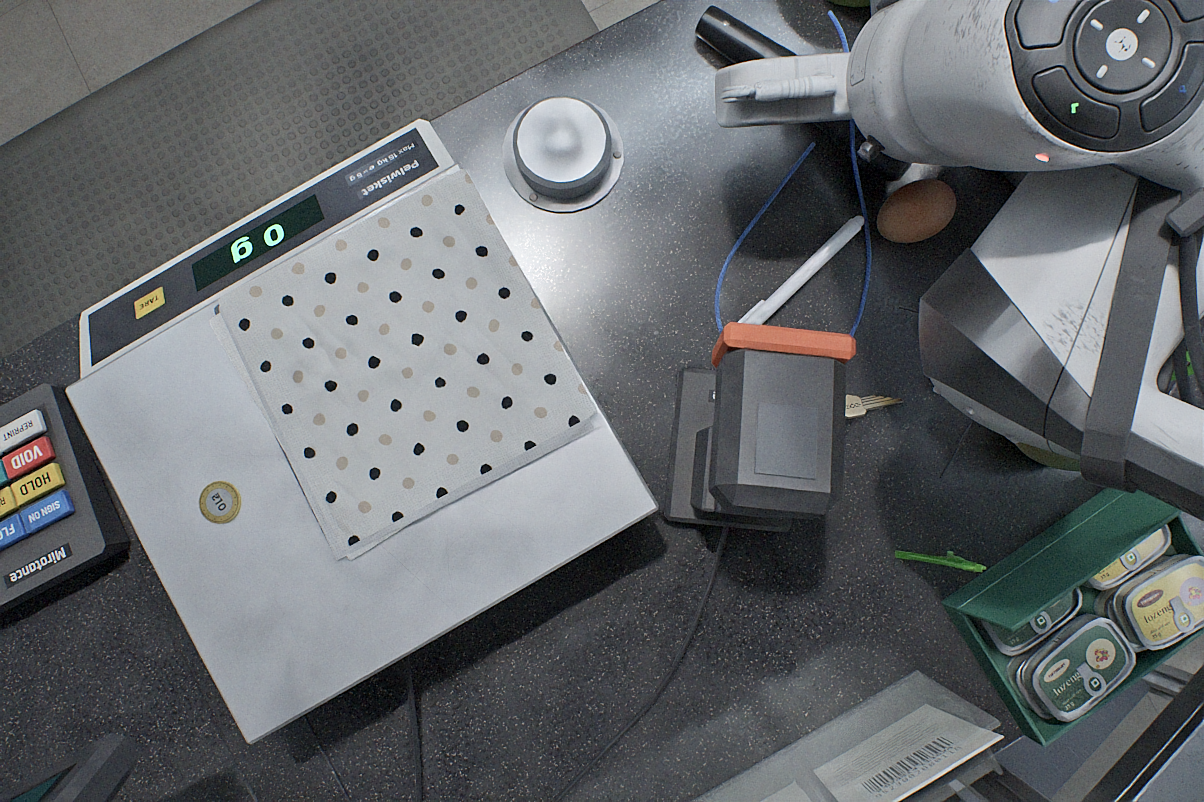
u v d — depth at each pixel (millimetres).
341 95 1555
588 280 614
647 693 588
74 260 1526
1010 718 587
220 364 516
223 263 559
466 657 590
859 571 596
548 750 585
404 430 508
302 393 510
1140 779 687
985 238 360
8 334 1513
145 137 1548
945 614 594
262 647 501
